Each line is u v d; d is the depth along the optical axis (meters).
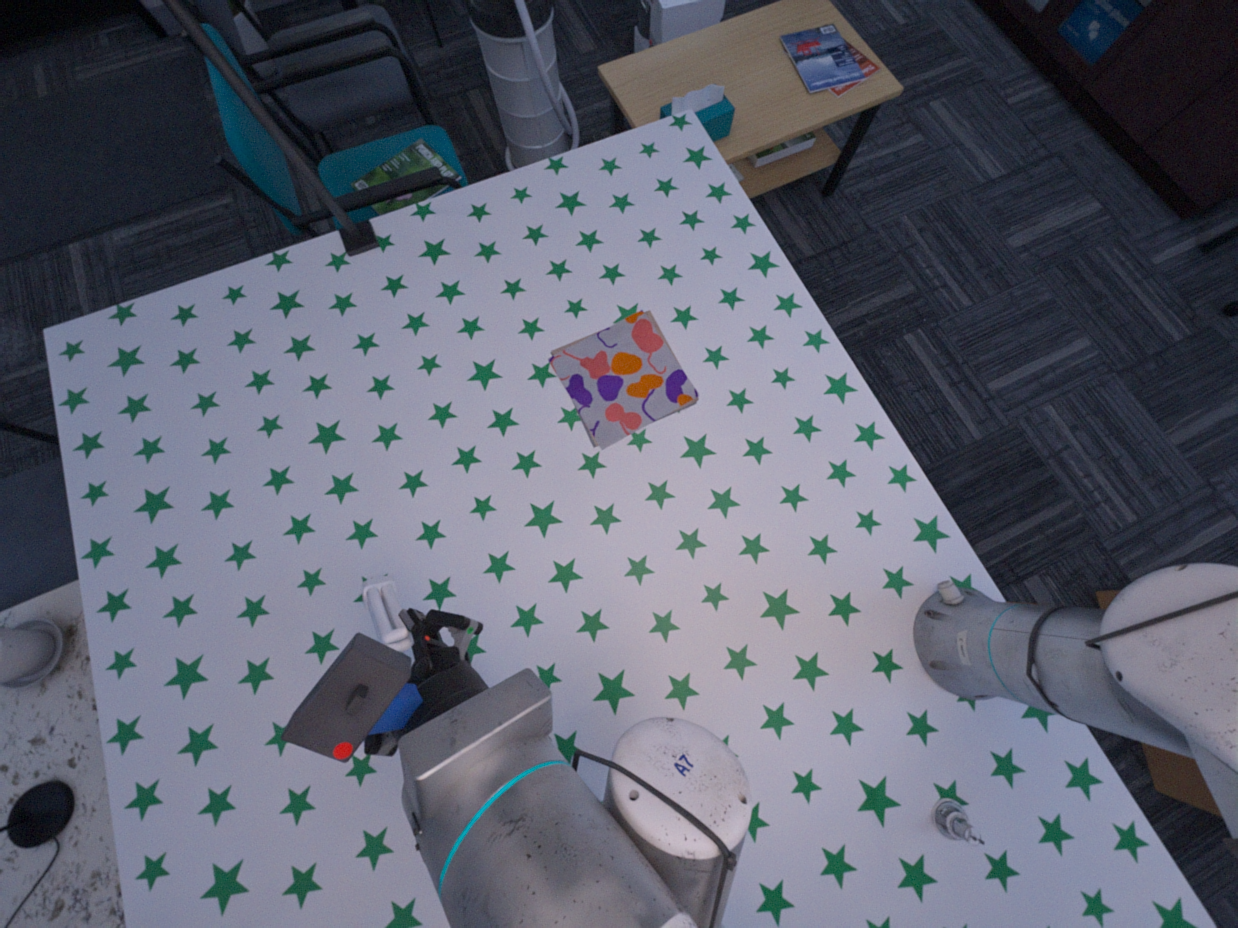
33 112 2.014
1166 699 0.308
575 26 2.195
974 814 0.605
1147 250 1.887
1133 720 0.400
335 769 0.612
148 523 0.695
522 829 0.242
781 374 0.769
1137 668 0.331
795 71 1.523
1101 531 1.582
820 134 1.828
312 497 0.707
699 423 0.745
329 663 0.646
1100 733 1.418
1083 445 1.664
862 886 0.583
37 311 1.766
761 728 0.629
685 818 0.265
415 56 2.134
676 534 0.697
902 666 0.651
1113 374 1.739
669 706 0.635
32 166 1.938
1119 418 1.692
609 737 0.624
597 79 2.108
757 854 0.591
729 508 0.709
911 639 0.661
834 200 1.941
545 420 0.744
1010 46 2.184
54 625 0.766
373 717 0.300
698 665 0.649
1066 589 1.530
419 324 0.788
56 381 0.754
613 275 0.817
